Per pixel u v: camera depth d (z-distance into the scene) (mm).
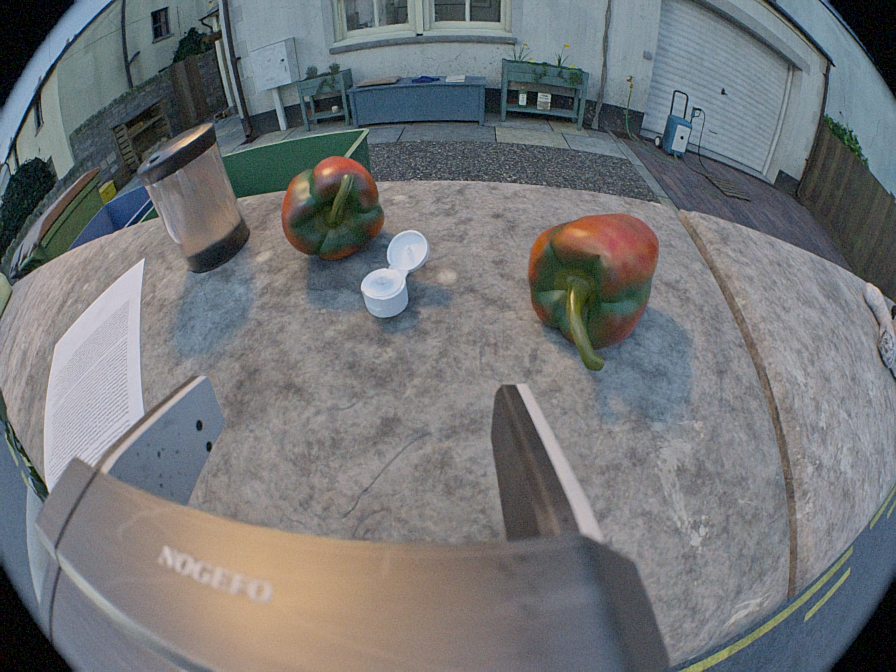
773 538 113
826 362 184
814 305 229
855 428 135
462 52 2608
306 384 191
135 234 334
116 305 243
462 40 2461
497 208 296
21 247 506
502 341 208
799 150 2288
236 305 232
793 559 103
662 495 147
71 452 139
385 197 312
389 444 170
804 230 2255
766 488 135
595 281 167
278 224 295
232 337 214
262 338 212
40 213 1704
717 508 136
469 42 2509
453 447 169
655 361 197
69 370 192
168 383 189
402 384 191
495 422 96
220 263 261
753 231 306
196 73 4178
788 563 96
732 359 195
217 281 251
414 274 245
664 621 103
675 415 174
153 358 202
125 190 3274
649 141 2979
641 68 2402
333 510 149
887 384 145
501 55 2602
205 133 185
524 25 2285
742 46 1713
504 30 2452
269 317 224
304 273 250
